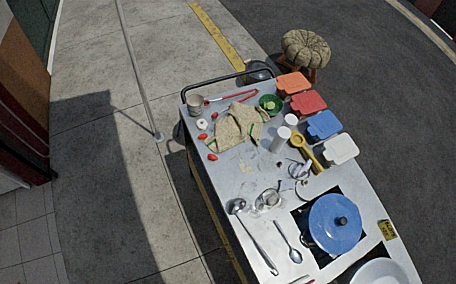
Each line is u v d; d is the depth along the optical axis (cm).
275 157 91.1
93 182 167.2
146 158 182.0
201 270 143.7
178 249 149.6
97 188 165.2
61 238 141.7
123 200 163.0
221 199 81.0
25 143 127.7
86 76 222.8
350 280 64.5
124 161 178.9
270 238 75.1
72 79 219.7
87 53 242.0
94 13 290.2
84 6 302.7
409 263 70.5
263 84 110.6
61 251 137.1
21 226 139.8
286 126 85.5
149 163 180.1
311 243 75.1
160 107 208.2
